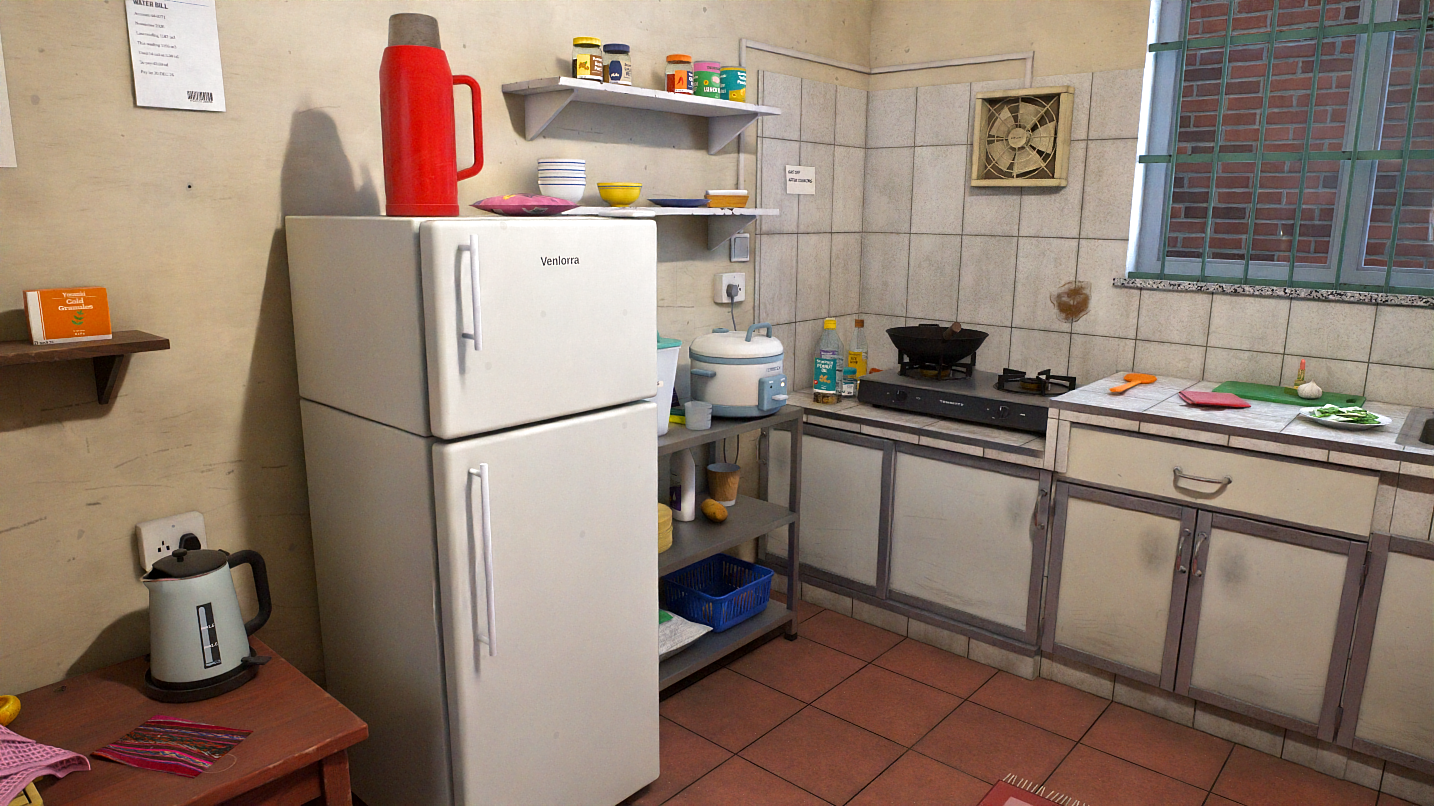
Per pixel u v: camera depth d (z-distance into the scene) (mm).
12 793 1146
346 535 1740
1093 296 2795
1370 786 1995
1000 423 2556
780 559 3027
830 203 3126
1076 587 2377
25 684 1531
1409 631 1891
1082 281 2811
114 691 1513
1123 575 2288
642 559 1832
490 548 1487
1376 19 2302
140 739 1374
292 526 1857
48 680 1557
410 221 1417
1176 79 2654
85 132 1487
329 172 1811
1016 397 2556
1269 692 2095
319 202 1804
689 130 2567
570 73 2225
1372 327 2324
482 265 1449
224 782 1278
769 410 2425
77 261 1506
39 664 1544
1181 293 2624
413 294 1442
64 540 1548
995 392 2624
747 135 2759
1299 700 2054
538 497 1604
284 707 1476
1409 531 1880
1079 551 2357
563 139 2239
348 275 1579
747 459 2990
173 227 1610
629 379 1732
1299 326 2436
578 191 2102
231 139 1662
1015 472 2441
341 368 1649
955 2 2956
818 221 3088
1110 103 2676
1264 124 2433
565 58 2207
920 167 3122
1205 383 2567
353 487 1689
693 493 2528
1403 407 2265
